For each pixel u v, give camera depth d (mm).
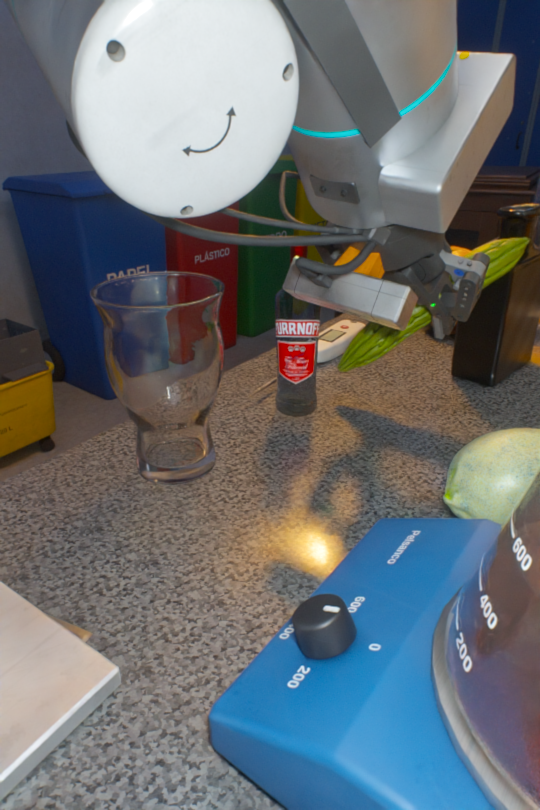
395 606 253
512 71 308
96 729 258
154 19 203
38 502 408
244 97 237
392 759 187
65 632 290
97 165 236
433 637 224
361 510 397
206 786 236
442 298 460
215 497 412
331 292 381
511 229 534
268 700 224
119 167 238
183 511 397
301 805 210
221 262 2875
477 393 564
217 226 2770
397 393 566
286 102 250
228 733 225
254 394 544
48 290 2493
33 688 262
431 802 176
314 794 202
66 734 253
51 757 247
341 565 304
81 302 2366
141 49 208
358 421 514
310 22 227
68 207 2150
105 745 251
